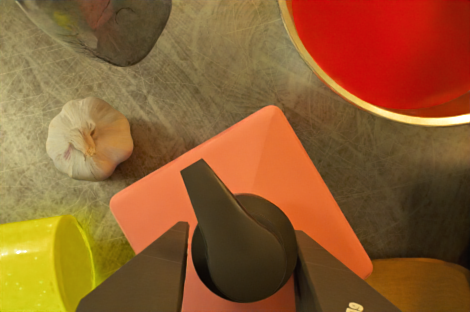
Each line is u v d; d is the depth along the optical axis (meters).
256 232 0.124
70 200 0.305
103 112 0.273
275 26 0.311
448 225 0.305
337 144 0.307
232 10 0.311
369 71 0.270
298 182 0.179
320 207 0.179
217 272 0.123
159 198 0.178
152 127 0.308
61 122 0.268
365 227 0.305
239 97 0.309
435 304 0.285
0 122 0.307
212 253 0.123
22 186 0.306
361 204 0.306
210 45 0.310
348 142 0.308
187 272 0.175
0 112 0.308
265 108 0.183
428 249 0.305
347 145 0.307
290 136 0.181
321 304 0.130
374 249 0.305
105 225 0.305
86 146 0.257
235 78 0.309
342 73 0.269
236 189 0.174
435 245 0.305
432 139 0.308
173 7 0.311
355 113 0.308
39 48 0.310
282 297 0.176
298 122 0.308
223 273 0.123
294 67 0.310
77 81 0.309
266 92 0.309
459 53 0.270
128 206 0.179
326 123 0.308
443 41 0.271
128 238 0.180
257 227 0.124
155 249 0.149
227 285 0.123
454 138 0.308
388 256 0.304
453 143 0.308
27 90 0.308
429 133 0.308
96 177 0.277
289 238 0.148
